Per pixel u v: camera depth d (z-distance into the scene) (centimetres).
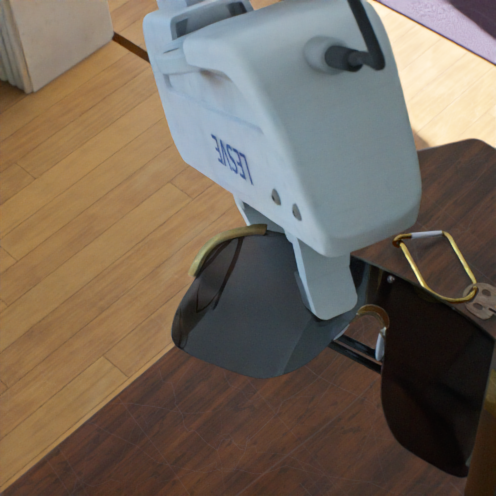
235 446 61.8
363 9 30.0
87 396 154.9
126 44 204.3
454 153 74.6
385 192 34.7
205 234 172.0
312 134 33.9
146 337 160.6
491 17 199.0
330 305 43.0
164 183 179.3
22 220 176.5
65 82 196.5
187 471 61.0
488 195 72.0
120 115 190.0
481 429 39.4
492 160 73.9
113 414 63.6
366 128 34.3
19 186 181.2
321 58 32.8
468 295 66.2
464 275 68.1
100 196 178.5
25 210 177.8
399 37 197.9
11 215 177.3
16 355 160.1
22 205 178.5
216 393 64.0
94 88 194.9
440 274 68.3
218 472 60.8
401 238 69.0
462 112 184.8
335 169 34.2
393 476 59.8
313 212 34.3
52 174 182.4
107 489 60.6
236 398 63.7
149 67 197.3
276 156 34.4
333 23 34.4
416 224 70.9
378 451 60.9
